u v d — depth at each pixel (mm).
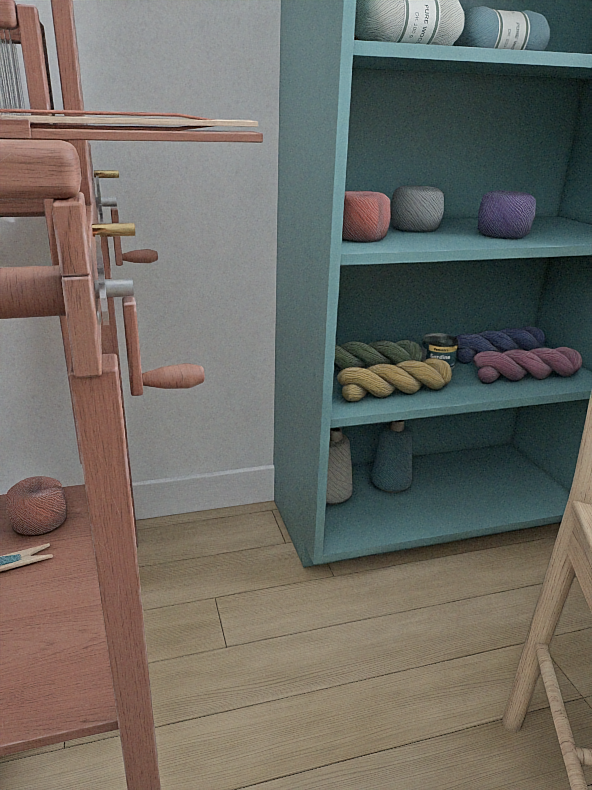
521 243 1080
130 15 1015
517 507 1364
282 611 1171
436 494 1401
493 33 1036
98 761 896
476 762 911
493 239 1106
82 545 1055
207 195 1168
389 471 1369
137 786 762
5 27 641
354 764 903
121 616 644
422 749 927
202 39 1058
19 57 998
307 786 872
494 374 1229
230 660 1065
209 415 1366
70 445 1305
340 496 1333
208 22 1050
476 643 1113
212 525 1402
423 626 1146
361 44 843
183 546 1333
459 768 902
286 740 934
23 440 1272
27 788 858
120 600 635
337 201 913
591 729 965
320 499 1141
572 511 731
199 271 1225
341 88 848
